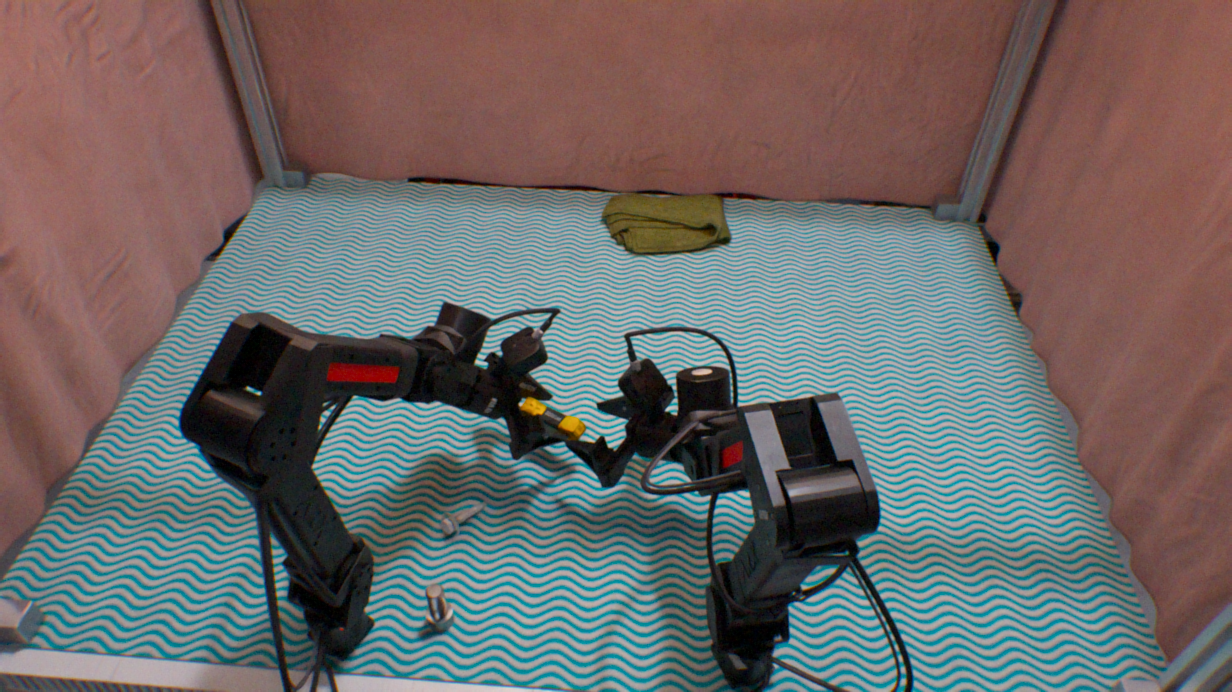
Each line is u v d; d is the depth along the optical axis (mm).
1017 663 956
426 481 1132
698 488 761
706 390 943
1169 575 987
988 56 1429
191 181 1403
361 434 1191
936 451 1184
